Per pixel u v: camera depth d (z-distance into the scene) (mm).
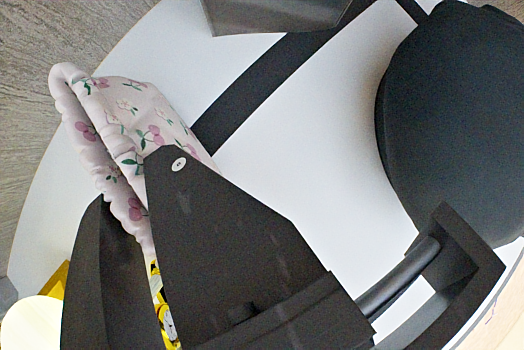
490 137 79
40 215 170
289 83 173
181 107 171
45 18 76
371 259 193
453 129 88
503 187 81
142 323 58
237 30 159
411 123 103
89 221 71
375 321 202
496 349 1320
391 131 118
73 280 56
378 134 175
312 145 179
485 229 93
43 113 134
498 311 1227
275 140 177
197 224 54
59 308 114
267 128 176
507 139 75
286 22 152
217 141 175
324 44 171
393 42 174
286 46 170
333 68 174
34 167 159
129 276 68
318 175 182
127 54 162
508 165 77
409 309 204
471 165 86
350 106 178
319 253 189
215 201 57
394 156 119
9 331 64
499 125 76
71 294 53
